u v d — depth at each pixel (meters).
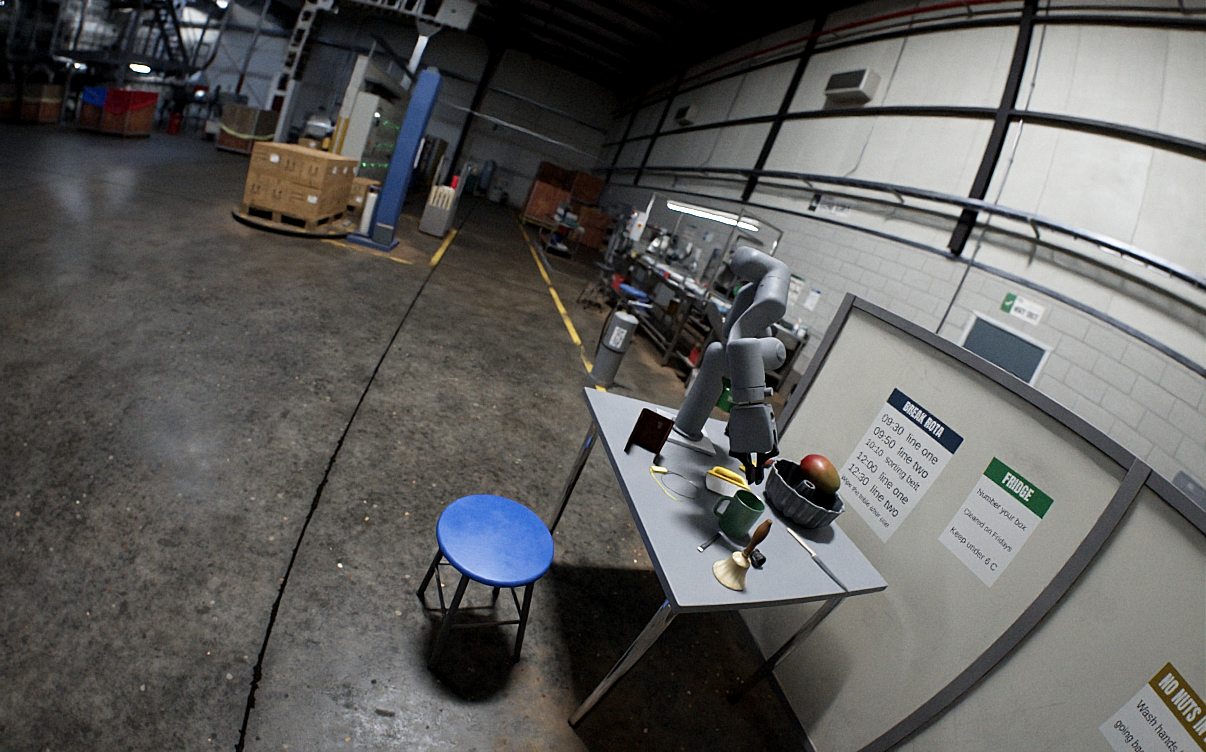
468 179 18.422
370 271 3.807
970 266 3.496
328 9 8.748
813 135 6.123
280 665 0.809
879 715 0.901
